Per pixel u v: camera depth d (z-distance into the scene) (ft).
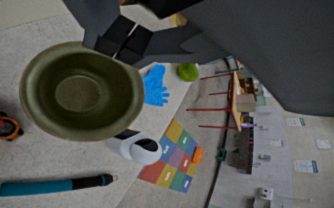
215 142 9.087
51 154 0.731
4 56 0.625
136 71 0.964
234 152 9.125
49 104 0.719
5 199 0.430
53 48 0.556
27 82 0.458
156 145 0.885
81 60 0.822
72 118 0.811
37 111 0.473
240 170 6.925
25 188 0.490
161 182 4.142
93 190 0.850
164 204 4.002
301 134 7.347
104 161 1.005
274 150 7.583
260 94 13.127
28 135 0.662
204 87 9.027
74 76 0.944
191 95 7.202
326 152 5.357
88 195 0.806
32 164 0.624
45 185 0.578
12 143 0.580
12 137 0.510
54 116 0.603
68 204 0.675
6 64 0.633
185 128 6.098
